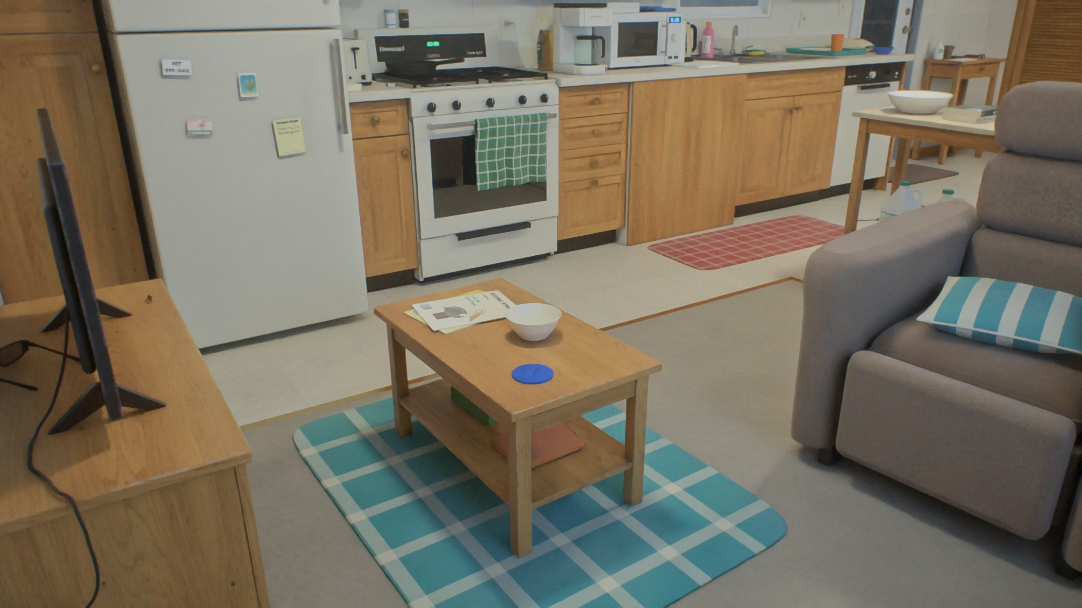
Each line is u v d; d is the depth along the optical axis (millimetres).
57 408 1430
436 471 2205
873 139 5174
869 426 2014
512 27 4143
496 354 1948
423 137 3375
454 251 3650
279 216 2926
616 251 4147
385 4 3743
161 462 1263
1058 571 1807
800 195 5043
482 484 2146
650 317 3269
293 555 1884
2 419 1394
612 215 4136
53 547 1183
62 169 1152
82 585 1225
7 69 2545
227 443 1316
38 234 2736
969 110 3069
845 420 2067
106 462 1263
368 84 3393
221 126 2718
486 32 4011
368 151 3294
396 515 2019
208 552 1325
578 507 2047
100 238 2845
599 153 3958
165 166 2661
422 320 2144
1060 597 1743
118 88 2759
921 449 1919
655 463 2238
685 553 1877
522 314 2093
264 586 1407
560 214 3944
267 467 2238
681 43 4328
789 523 1991
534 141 3606
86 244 2827
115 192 2825
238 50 2673
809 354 2107
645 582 1784
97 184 2787
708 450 2312
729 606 1721
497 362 1905
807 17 5318
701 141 4274
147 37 2516
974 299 1980
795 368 2819
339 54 2803
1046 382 1784
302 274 3044
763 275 3781
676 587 1769
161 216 2703
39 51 2575
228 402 2615
